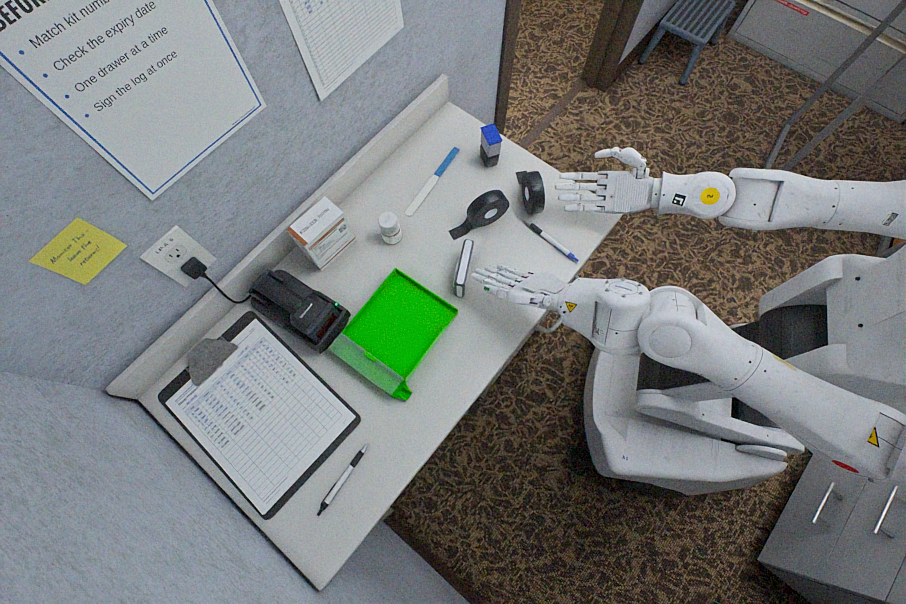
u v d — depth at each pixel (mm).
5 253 511
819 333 748
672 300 630
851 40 1980
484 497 1574
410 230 920
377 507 745
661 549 1510
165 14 490
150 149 569
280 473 758
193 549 574
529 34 2322
